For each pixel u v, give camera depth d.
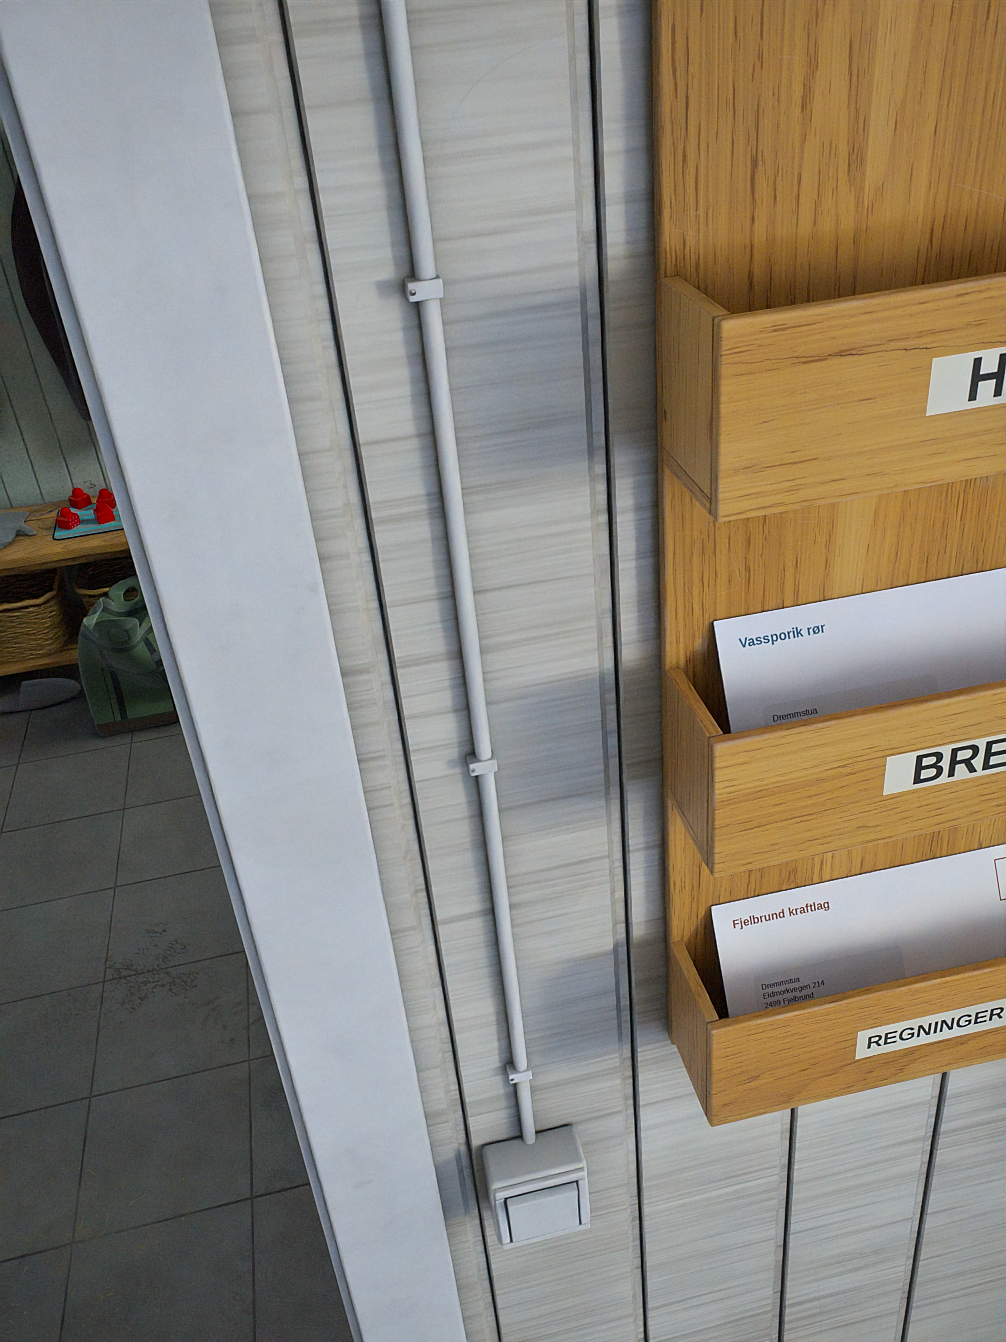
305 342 0.501
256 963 0.675
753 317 0.450
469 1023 0.738
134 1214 2.047
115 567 3.666
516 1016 0.730
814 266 0.518
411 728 0.614
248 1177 2.086
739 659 0.606
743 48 0.467
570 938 0.718
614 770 0.663
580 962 0.731
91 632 3.088
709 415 0.477
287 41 0.451
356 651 0.583
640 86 0.477
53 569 3.624
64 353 3.353
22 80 0.422
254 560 0.534
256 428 0.503
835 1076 0.707
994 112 0.501
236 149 0.448
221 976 2.494
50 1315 1.912
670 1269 0.928
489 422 0.536
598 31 0.464
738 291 0.517
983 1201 0.971
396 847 0.653
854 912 0.724
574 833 0.675
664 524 0.570
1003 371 0.484
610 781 0.666
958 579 0.621
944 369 0.478
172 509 0.514
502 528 0.565
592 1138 0.823
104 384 0.481
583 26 0.465
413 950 0.696
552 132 0.479
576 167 0.489
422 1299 0.857
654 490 0.572
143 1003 2.450
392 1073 0.729
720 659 0.605
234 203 0.456
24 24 0.414
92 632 3.084
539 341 0.522
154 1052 2.339
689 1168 0.865
